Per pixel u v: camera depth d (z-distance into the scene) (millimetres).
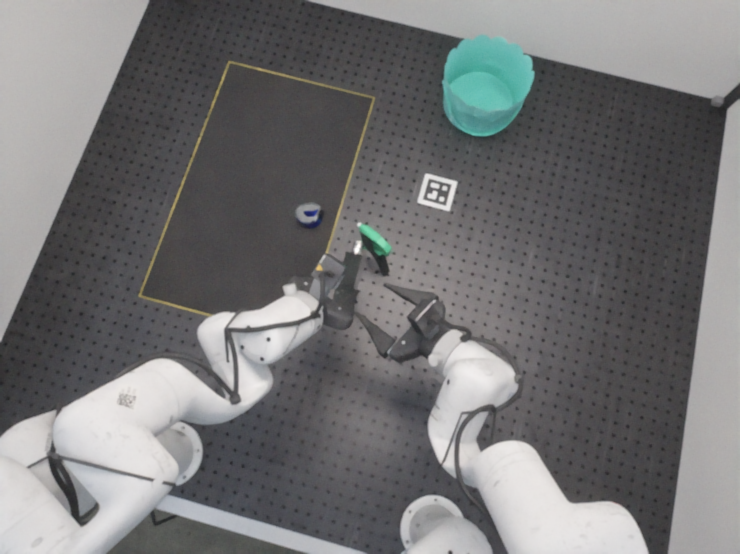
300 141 1334
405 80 1379
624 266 1272
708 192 1318
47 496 612
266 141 1333
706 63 1278
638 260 1276
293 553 1794
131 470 607
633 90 1380
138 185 1305
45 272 1253
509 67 1328
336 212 1292
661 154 1340
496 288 1256
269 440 1172
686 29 1205
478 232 1287
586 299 1252
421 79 1381
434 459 1167
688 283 1264
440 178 1318
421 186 1313
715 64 1274
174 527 1809
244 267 1259
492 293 1253
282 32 1408
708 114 1367
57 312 1231
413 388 1201
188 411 738
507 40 1375
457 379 810
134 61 1383
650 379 1212
